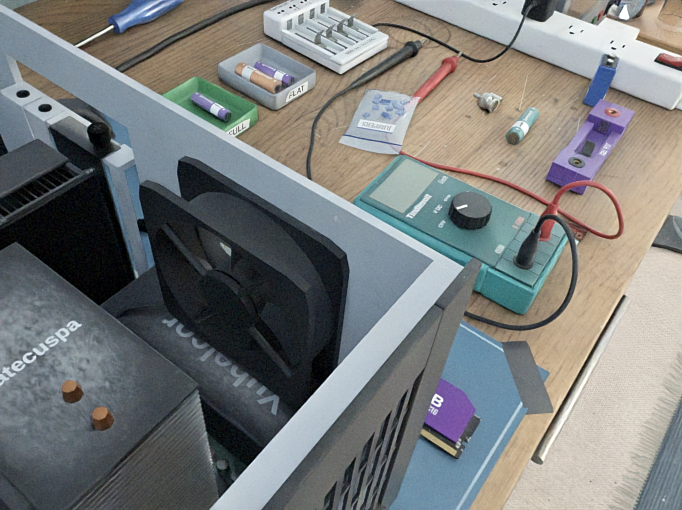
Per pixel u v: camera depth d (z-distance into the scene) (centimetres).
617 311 56.0
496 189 52.6
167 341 31.3
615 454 125.3
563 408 48.8
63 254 30.1
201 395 29.4
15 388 18.8
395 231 21.2
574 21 67.2
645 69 61.6
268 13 65.0
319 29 66.5
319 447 15.0
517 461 36.1
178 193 28.7
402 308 18.8
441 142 56.5
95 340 20.1
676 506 118.6
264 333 28.2
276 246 23.6
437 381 24.5
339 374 17.1
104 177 29.9
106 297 34.3
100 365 19.5
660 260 163.7
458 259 43.3
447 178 48.1
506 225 45.0
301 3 66.9
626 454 125.5
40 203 27.6
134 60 60.8
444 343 21.2
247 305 25.5
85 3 68.9
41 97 32.0
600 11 109.4
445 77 64.1
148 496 20.4
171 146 26.6
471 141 56.9
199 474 23.3
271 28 65.6
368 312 24.6
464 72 65.0
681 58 61.6
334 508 20.3
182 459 21.3
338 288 24.2
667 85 61.2
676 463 124.5
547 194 52.6
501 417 37.7
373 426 18.1
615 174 55.1
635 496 119.8
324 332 25.5
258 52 63.1
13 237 27.2
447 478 34.9
